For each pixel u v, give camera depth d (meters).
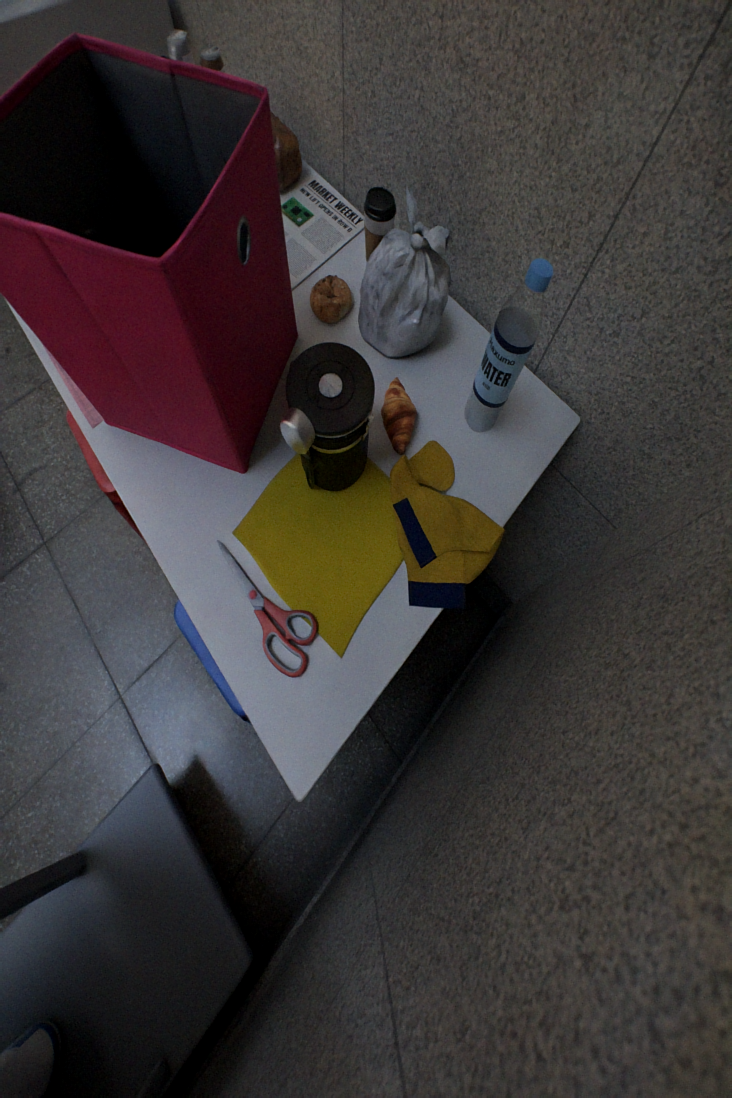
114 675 1.134
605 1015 0.185
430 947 0.354
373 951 0.453
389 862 0.610
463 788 0.539
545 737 0.424
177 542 0.517
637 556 0.532
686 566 0.397
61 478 1.350
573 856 0.271
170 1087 0.845
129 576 1.240
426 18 0.522
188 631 0.751
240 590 0.499
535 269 0.412
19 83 0.378
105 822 0.874
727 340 0.447
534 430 0.618
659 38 0.371
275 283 0.517
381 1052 0.317
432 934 0.365
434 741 0.886
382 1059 0.310
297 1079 0.412
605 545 0.704
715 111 0.367
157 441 0.568
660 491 0.606
